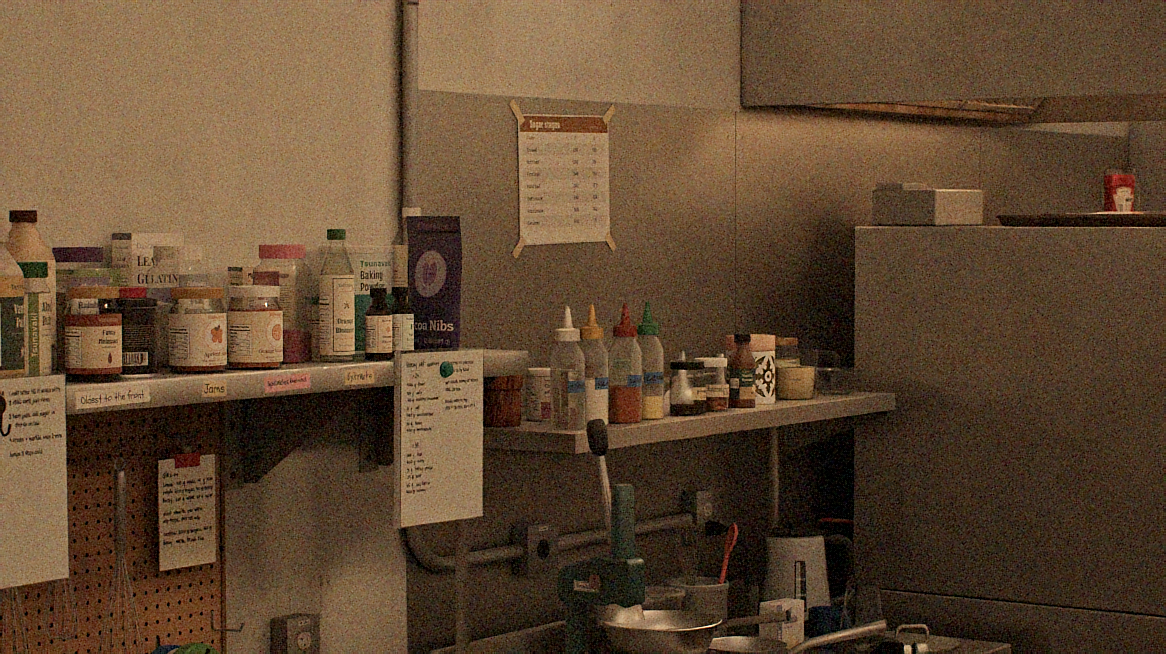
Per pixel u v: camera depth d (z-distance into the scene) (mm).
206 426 4010
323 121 4264
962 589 5295
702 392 4672
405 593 4482
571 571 4000
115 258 3824
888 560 5400
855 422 5258
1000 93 5019
